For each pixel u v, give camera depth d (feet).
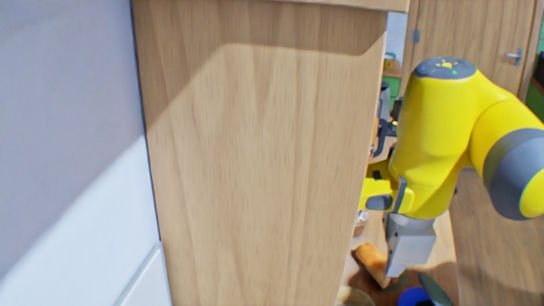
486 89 1.253
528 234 7.343
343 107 1.191
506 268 6.626
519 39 7.704
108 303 1.398
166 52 1.302
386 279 3.121
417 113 1.308
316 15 1.088
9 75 0.842
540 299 5.771
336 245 1.445
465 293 6.298
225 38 1.213
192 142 1.438
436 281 3.182
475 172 9.611
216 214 1.564
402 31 8.769
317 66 1.159
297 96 1.225
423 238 1.489
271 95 1.252
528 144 1.023
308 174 1.342
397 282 3.231
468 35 8.198
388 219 1.636
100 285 1.335
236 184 1.462
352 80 1.142
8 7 0.797
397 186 1.454
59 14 0.965
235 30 1.190
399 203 1.442
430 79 1.251
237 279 1.708
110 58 1.221
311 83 1.190
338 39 1.100
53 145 1.028
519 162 1.034
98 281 1.320
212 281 1.770
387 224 1.658
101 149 1.250
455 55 8.540
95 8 1.103
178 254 1.755
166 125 1.441
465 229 7.787
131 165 1.446
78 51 1.068
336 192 1.338
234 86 1.280
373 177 1.547
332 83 1.167
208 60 1.267
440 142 1.286
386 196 1.460
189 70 1.306
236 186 1.466
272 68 1.209
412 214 1.456
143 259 1.637
